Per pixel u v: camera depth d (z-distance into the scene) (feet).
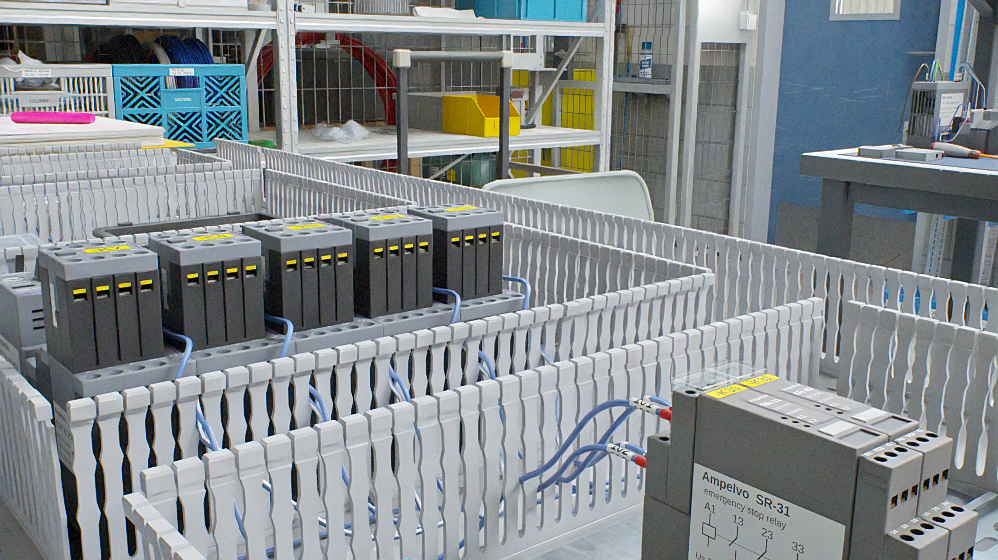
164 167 3.379
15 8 7.420
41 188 2.914
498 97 11.044
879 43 15.060
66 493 1.366
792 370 1.669
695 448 1.070
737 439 1.023
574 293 2.210
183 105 8.443
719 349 1.531
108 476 1.213
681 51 15.517
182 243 1.355
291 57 8.901
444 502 1.226
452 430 1.214
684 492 1.092
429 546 1.220
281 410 1.351
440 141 10.125
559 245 2.238
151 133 4.318
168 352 1.351
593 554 1.355
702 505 1.071
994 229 12.849
